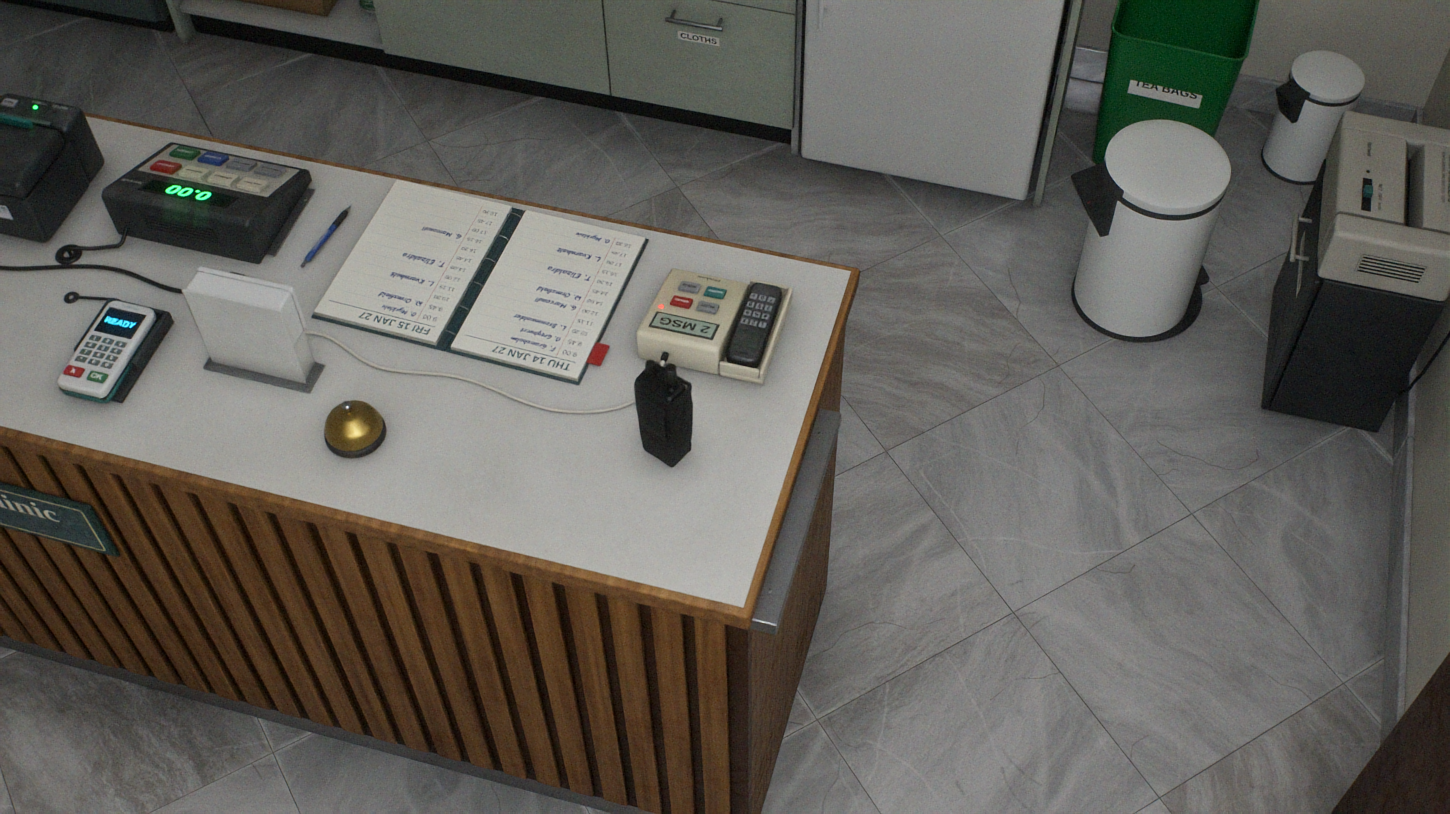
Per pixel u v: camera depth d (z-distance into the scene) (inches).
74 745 115.52
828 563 125.11
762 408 88.80
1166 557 125.42
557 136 154.25
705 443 87.34
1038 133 140.07
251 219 93.01
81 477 91.56
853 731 116.40
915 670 119.43
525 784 112.65
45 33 163.68
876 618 122.13
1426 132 122.91
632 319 92.71
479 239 95.94
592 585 82.59
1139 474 130.25
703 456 86.81
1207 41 147.44
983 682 118.81
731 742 96.50
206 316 86.87
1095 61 157.06
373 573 90.62
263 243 95.00
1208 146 128.97
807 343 91.63
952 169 145.88
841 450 131.70
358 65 160.52
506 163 152.01
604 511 84.64
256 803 112.88
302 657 103.90
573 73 151.17
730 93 147.76
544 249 95.50
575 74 151.20
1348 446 131.93
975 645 120.70
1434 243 115.79
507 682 98.48
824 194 149.53
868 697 118.07
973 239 146.09
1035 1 128.94
